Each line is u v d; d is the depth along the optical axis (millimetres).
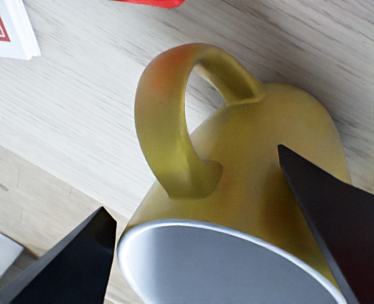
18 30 217
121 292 2340
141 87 107
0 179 1955
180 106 101
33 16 219
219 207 109
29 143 308
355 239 60
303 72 181
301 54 176
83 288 117
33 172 1786
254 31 177
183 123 101
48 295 105
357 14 156
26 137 303
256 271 182
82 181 316
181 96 101
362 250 57
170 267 170
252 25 175
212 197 112
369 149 195
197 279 176
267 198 112
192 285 173
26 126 294
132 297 2340
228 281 179
